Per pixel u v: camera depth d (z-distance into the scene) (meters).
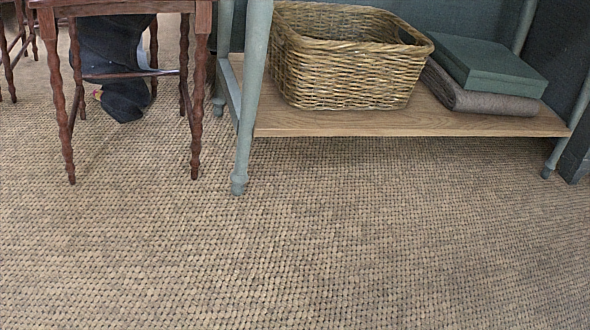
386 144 1.079
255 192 0.935
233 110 0.883
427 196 0.905
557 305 0.608
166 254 0.798
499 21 1.109
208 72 1.414
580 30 0.816
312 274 0.748
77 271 0.764
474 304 0.652
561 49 0.908
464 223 0.826
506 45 1.160
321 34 0.998
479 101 0.833
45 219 0.872
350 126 0.816
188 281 0.746
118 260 0.787
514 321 0.603
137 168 1.007
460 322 0.626
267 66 1.034
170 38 1.664
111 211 0.892
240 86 0.947
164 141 1.094
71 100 1.271
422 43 0.815
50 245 0.815
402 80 0.818
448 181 0.947
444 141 1.091
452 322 0.629
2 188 0.950
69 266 0.774
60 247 0.811
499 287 0.673
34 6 0.684
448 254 0.758
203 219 0.871
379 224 0.841
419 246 0.783
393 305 0.676
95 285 0.740
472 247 0.766
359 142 1.086
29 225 0.857
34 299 0.711
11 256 0.789
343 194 0.922
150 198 0.924
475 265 0.726
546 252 0.725
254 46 0.703
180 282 0.745
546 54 0.978
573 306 0.595
